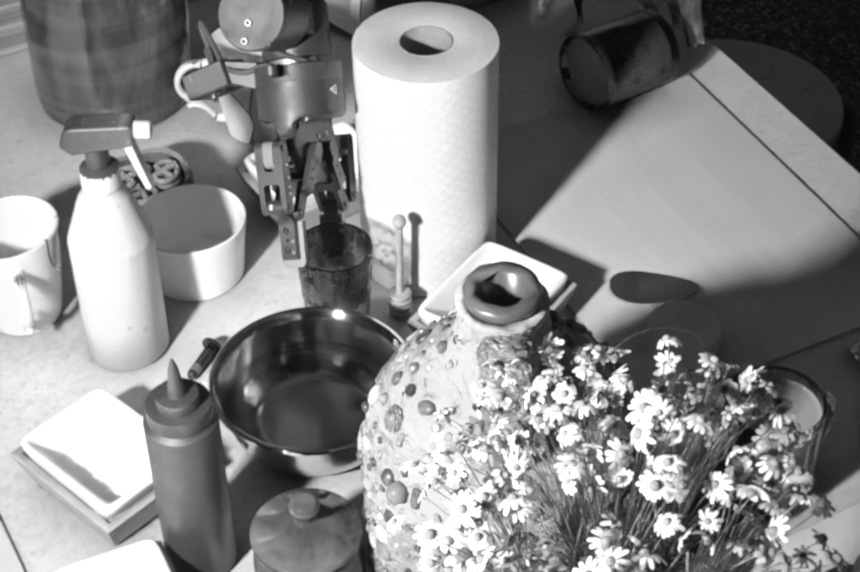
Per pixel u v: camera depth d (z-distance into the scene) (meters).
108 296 1.430
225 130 1.752
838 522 1.345
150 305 1.457
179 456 1.219
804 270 1.572
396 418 1.150
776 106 1.773
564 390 0.948
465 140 1.455
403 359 1.180
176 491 1.243
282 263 1.595
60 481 1.345
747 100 1.781
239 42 1.376
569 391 0.949
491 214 1.542
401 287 1.517
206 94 1.473
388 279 1.559
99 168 1.376
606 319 1.526
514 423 1.083
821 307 1.534
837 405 1.447
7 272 1.459
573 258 1.589
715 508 1.332
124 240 1.404
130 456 1.382
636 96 1.781
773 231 1.615
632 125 1.743
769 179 1.674
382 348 1.442
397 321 1.534
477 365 1.123
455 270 1.543
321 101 1.427
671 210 1.640
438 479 0.987
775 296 1.546
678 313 1.486
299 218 1.423
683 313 1.486
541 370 1.124
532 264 1.517
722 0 3.384
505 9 1.917
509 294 1.134
